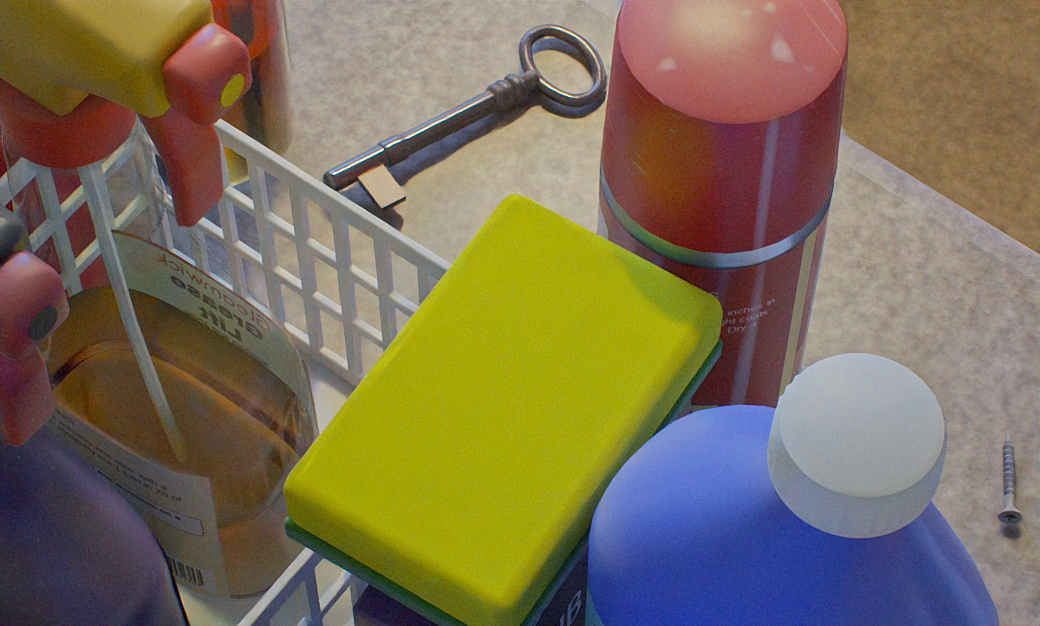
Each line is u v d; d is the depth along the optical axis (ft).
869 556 1.785
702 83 2.121
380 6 3.018
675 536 1.904
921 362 2.760
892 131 6.633
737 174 2.154
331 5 3.019
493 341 2.147
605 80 2.941
